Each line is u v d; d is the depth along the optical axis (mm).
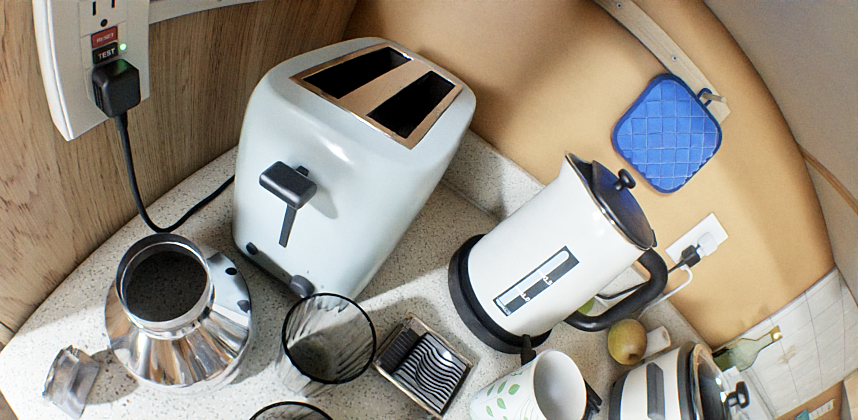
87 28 96
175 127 271
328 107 199
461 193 538
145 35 139
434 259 426
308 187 188
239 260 310
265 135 197
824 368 289
